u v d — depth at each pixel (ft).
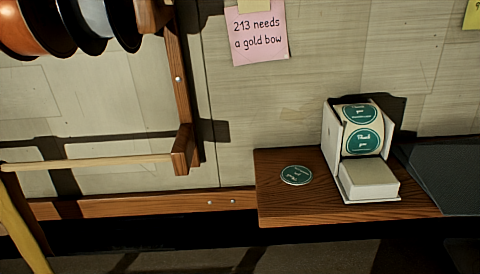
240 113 1.537
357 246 1.926
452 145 1.520
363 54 1.397
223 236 2.950
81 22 0.928
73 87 1.450
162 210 1.796
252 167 1.707
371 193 1.202
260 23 1.315
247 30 1.328
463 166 1.372
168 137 1.599
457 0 1.286
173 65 1.346
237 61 1.388
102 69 1.409
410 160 1.435
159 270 1.863
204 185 1.765
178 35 1.288
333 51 1.388
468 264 1.749
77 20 0.921
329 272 1.781
